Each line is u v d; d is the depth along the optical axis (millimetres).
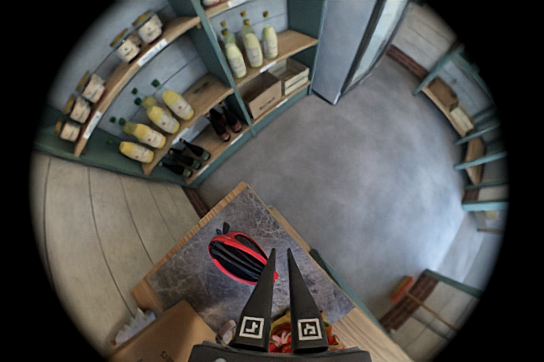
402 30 775
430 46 642
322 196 1079
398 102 1112
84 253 188
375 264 911
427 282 678
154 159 641
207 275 227
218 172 1239
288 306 199
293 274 101
